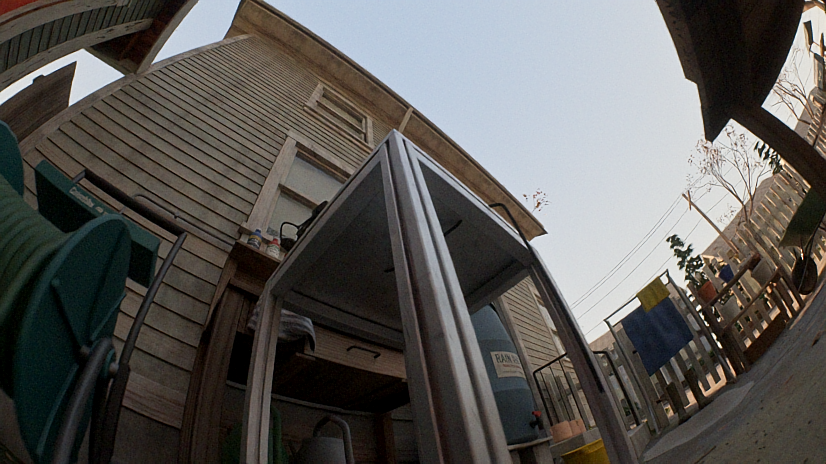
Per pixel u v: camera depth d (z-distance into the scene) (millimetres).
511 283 705
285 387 960
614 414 359
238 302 734
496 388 1175
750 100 359
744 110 398
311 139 2950
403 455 1248
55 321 129
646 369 1897
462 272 708
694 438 637
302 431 1031
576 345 493
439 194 507
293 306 653
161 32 1479
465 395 163
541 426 1045
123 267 337
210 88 2191
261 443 375
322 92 4277
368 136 4161
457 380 169
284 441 943
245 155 2012
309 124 3153
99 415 193
